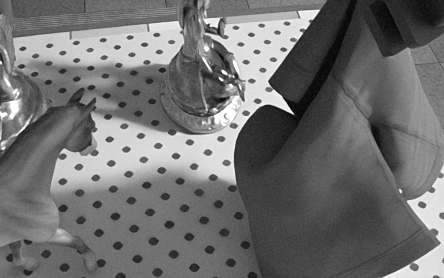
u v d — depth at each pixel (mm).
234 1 1961
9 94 527
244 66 649
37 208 396
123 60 651
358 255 419
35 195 395
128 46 666
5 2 1123
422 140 404
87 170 553
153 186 544
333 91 376
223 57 596
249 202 435
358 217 404
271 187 408
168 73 602
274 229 428
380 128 393
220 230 515
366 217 402
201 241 508
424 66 1782
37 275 482
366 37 361
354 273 429
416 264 497
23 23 1152
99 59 651
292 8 719
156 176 551
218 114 582
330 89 377
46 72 637
